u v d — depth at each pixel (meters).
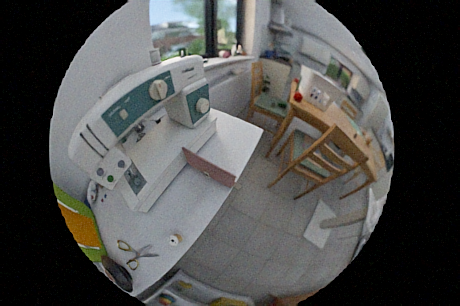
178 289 0.238
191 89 0.222
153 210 0.234
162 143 0.282
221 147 0.366
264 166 1.135
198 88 0.239
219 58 0.809
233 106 1.199
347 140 0.236
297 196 0.850
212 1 0.261
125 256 0.104
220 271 0.497
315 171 0.583
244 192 0.974
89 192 0.187
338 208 0.670
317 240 0.516
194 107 0.263
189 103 0.240
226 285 0.375
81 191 0.147
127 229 0.176
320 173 0.566
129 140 0.390
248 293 0.266
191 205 0.255
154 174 0.226
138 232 0.182
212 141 0.381
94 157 0.084
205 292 0.269
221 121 0.444
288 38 1.234
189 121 0.286
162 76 0.146
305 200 0.860
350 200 0.649
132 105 0.125
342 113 0.688
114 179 0.136
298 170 0.639
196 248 0.645
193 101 0.248
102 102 0.079
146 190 0.202
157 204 0.247
